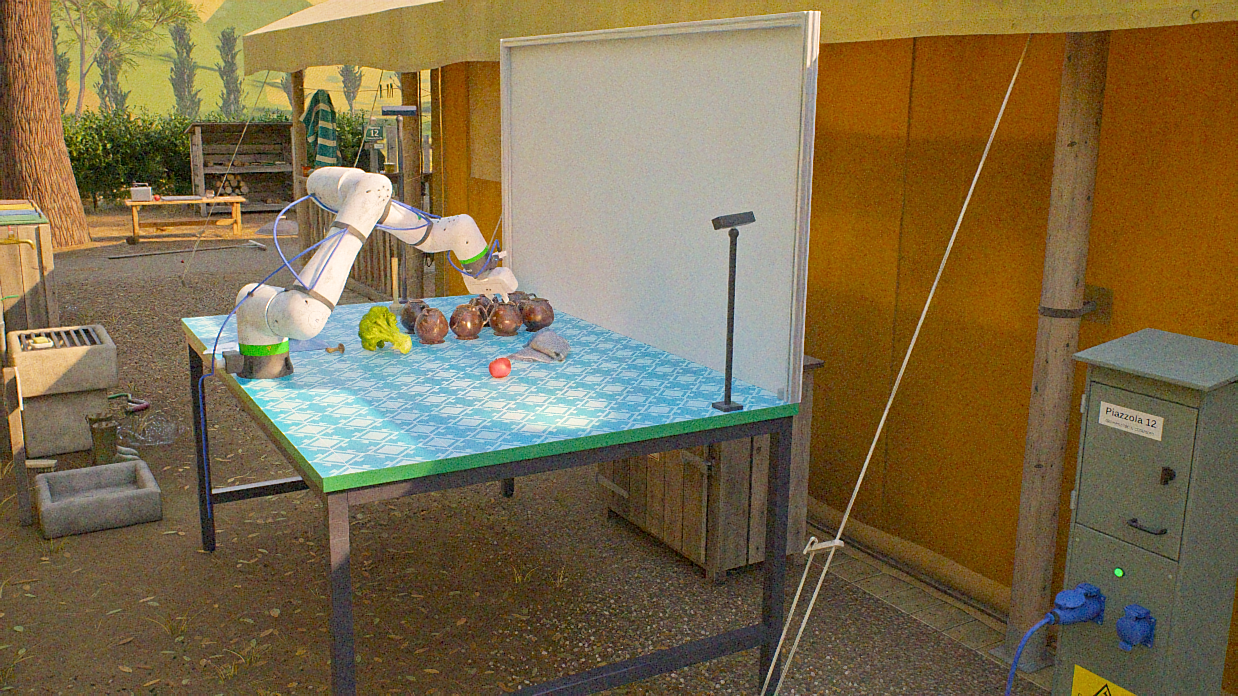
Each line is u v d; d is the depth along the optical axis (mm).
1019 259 3394
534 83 4074
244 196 15396
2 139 11310
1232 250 2817
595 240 3783
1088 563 2506
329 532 2322
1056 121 3226
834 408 4198
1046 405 3105
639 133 3460
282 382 3021
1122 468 2406
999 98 3392
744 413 2808
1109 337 3148
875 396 3998
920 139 3686
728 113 3040
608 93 3605
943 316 3682
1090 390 2461
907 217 3774
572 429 2632
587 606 3617
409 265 7475
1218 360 2322
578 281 3923
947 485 3749
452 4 5646
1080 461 2497
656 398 2912
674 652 2882
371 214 3049
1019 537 3234
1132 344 2475
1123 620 2393
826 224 4137
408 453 2440
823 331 4212
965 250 3572
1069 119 2945
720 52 3044
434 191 7383
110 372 5041
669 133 3310
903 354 3857
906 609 3628
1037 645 3256
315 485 2385
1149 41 2951
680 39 3209
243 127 14881
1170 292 2975
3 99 11199
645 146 3437
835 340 4156
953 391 3681
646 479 4057
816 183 4162
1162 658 2368
